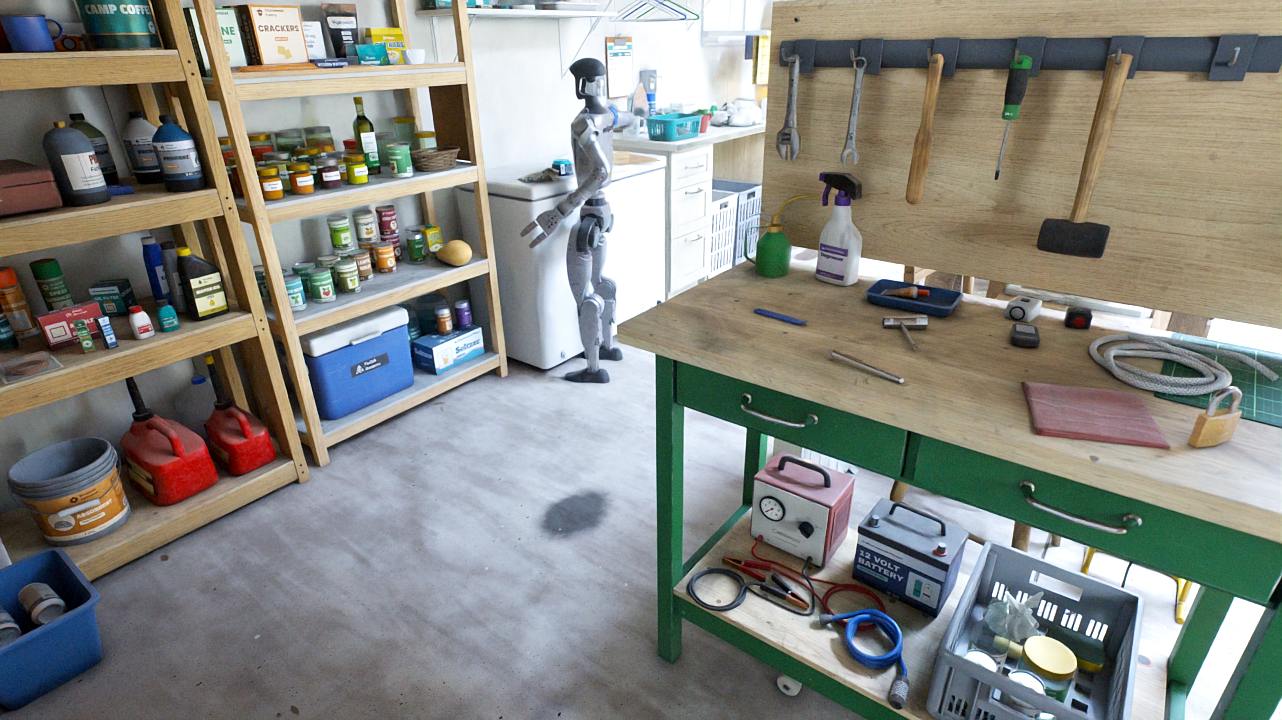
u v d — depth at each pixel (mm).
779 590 1525
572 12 3051
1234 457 861
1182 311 1192
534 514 2197
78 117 1925
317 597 1883
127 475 2257
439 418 2762
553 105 3499
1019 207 1288
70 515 1903
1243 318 1144
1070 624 1449
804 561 1633
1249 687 896
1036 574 1926
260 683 1634
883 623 1423
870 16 1328
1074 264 1266
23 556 1906
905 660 1372
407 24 2693
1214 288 1154
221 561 2020
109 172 1989
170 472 2053
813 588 1554
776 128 1524
